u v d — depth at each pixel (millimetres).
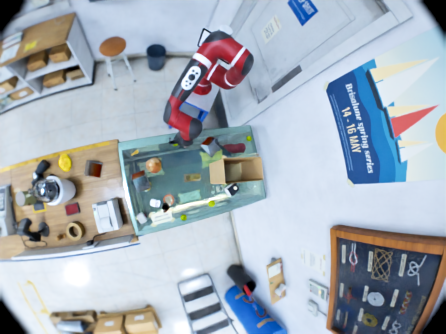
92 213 787
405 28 217
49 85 1192
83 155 800
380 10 298
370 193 519
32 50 606
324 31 596
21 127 1111
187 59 2118
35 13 471
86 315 1092
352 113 540
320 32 619
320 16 572
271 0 808
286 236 1111
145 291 1556
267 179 1237
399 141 377
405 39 237
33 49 609
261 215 1406
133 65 1805
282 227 1145
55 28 689
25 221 466
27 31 539
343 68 516
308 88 724
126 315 1307
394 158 406
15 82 797
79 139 1482
